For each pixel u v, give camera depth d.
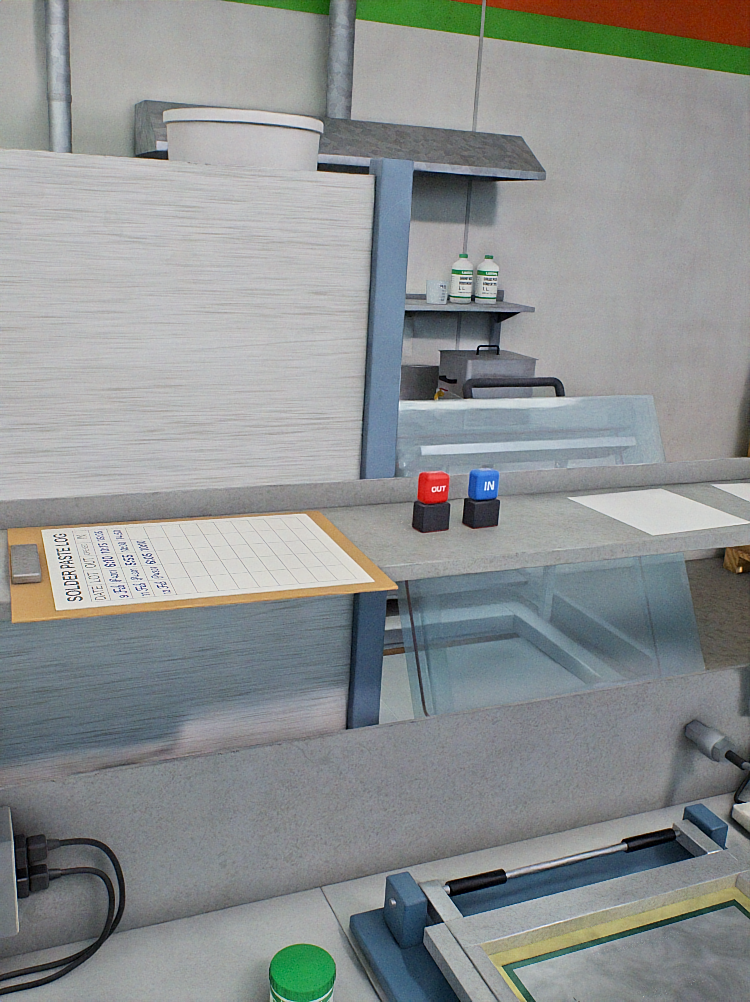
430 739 1.245
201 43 3.658
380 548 0.952
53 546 0.896
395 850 1.274
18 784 1.048
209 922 1.170
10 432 1.028
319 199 1.087
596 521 1.079
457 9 4.001
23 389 1.021
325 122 3.680
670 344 4.906
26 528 0.943
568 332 4.650
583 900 1.115
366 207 1.111
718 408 5.147
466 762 1.279
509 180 4.145
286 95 3.833
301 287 1.108
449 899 1.105
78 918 1.118
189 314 1.067
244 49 3.724
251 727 1.244
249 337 1.100
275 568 0.872
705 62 4.529
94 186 0.993
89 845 1.097
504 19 4.092
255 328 1.100
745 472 1.302
